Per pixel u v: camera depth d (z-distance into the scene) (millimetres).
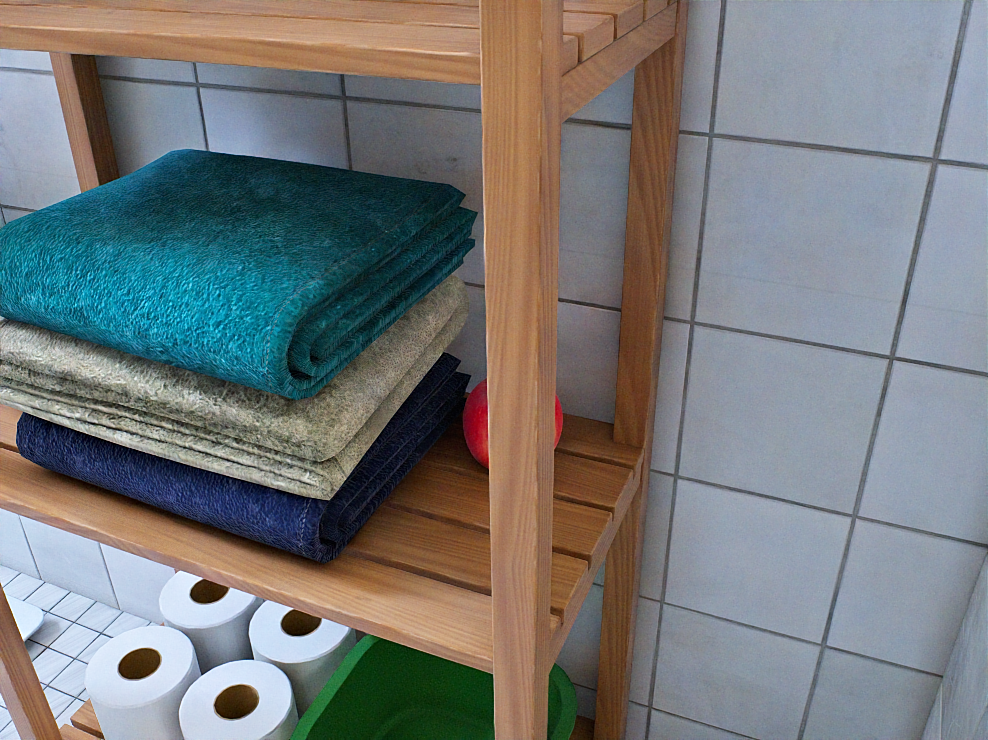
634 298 697
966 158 595
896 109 598
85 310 592
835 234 653
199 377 606
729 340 725
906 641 793
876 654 812
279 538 624
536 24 371
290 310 530
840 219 647
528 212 413
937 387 676
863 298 667
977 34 559
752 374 731
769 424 746
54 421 669
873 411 705
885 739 854
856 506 752
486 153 407
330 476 597
